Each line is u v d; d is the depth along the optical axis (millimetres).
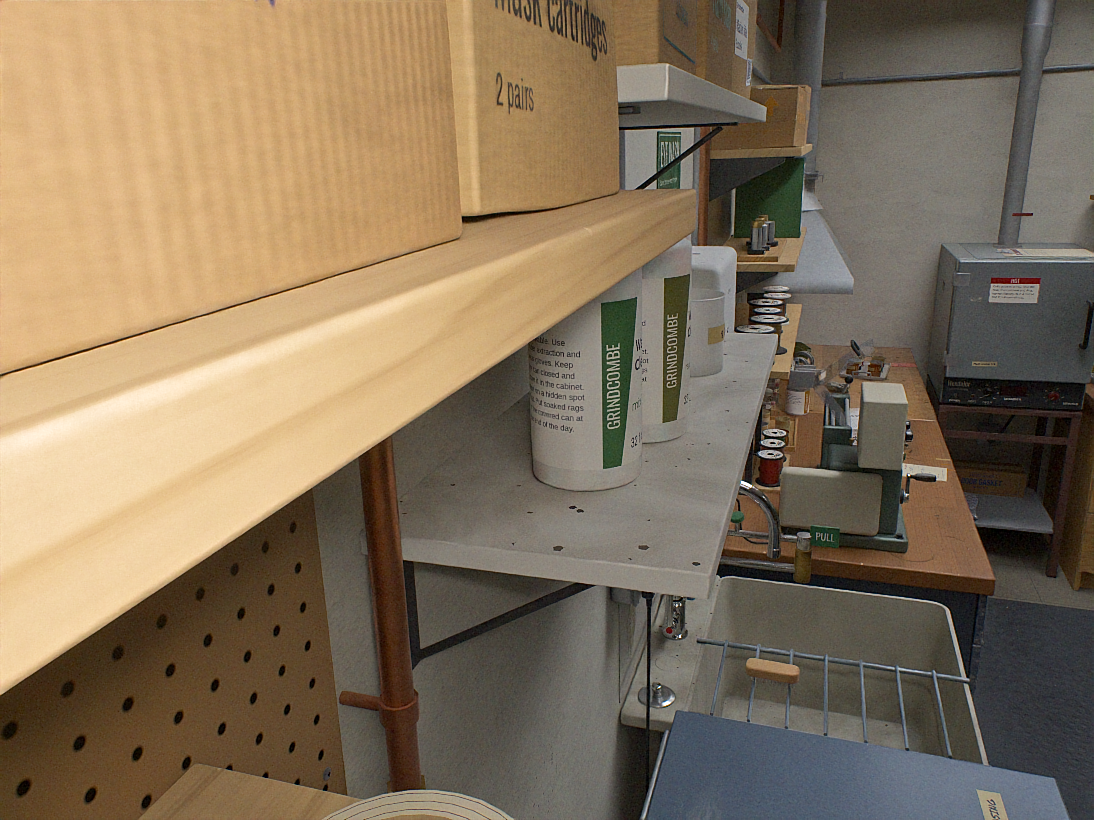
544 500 650
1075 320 3316
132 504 73
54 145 82
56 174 83
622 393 647
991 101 3736
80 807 351
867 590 2075
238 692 442
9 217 78
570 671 1202
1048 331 3355
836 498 2079
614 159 333
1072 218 3770
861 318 4155
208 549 83
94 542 70
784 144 1934
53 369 82
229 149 108
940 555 2070
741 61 942
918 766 1280
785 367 2100
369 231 146
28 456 63
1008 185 3602
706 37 693
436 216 174
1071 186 3737
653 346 738
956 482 2499
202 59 102
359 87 140
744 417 831
